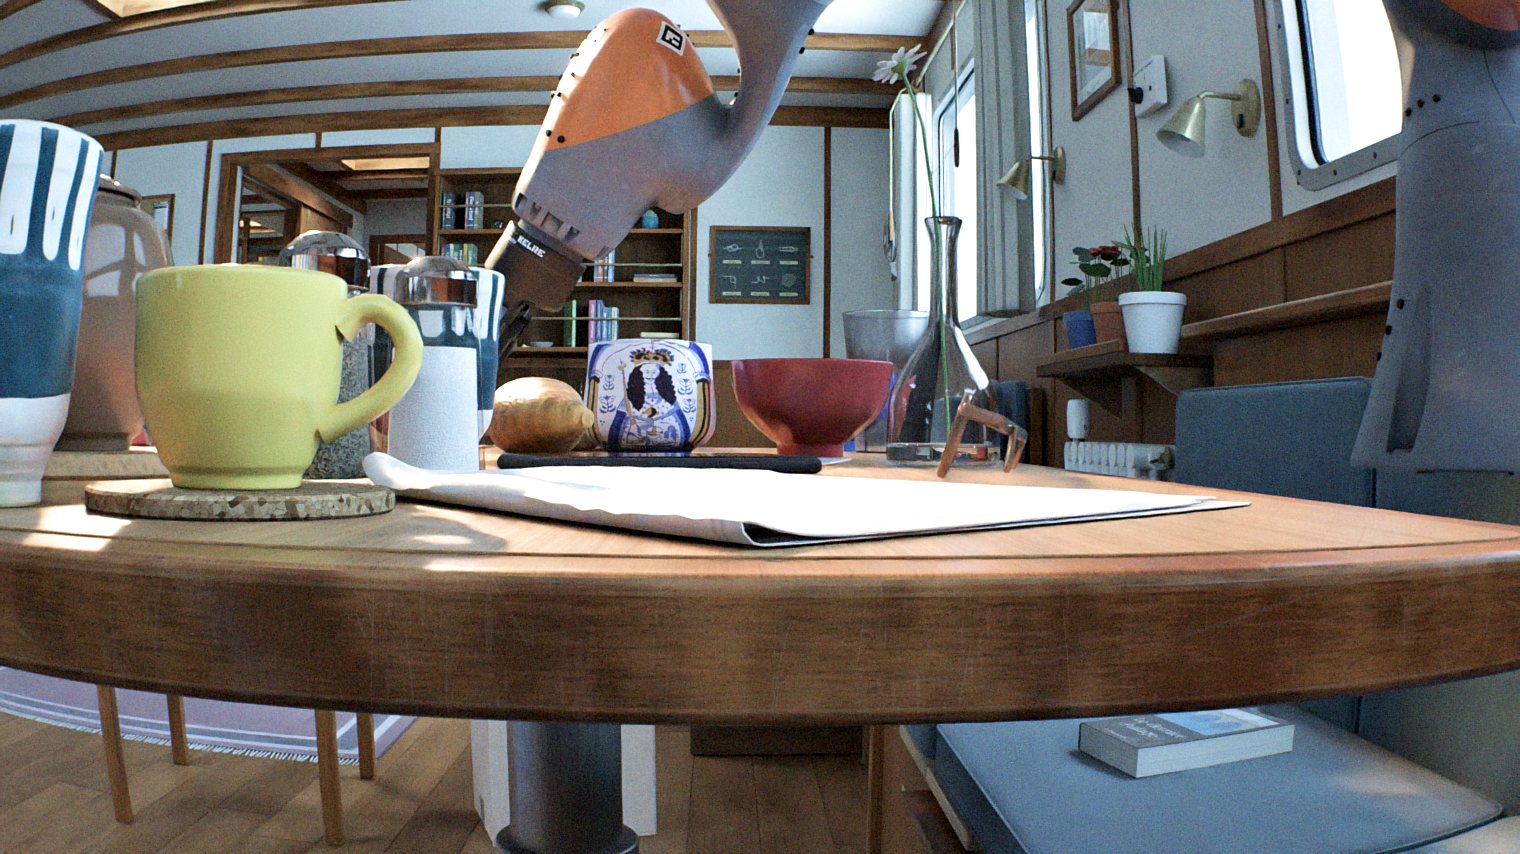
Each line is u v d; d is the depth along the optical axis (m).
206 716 2.779
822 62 4.878
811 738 2.748
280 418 0.287
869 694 0.203
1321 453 1.245
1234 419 1.506
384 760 2.569
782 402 0.894
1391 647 0.207
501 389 0.789
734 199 5.592
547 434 0.753
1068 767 1.024
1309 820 0.822
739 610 0.202
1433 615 0.207
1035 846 0.840
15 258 0.250
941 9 4.163
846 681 0.203
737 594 0.202
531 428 0.758
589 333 5.363
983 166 2.977
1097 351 1.899
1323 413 1.249
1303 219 1.490
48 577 0.197
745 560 0.222
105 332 0.429
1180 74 1.952
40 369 0.262
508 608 0.201
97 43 3.978
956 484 0.414
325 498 0.279
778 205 5.600
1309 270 1.500
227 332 0.275
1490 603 0.208
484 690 0.200
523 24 4.345
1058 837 0.851
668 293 5.570
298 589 0.199
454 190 5.531
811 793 2.453
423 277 0.440
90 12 3.600
